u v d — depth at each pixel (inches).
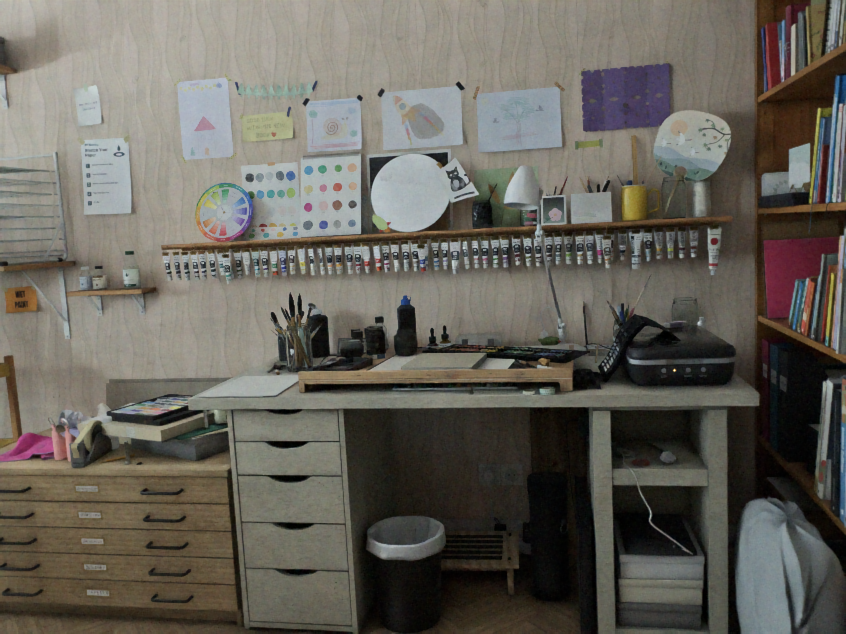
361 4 106.75
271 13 109.20
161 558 90.35
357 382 84.16
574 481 107.19
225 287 115.75
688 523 88.28
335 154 110.10
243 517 87.81
